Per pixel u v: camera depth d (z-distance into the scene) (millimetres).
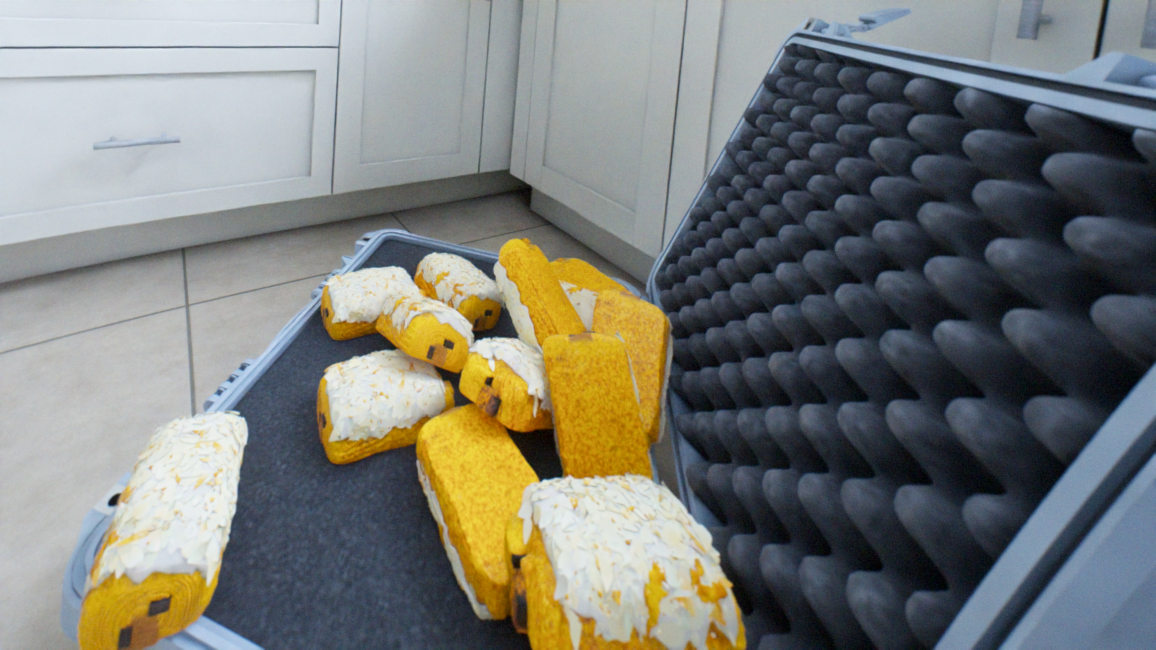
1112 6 498
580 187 1072
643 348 495
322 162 1078
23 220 839
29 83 831
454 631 341
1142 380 200
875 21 543
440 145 1226
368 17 1106
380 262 752
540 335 508
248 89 998
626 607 284
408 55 1162
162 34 910
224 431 403
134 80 902
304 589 357
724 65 814
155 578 324
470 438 418
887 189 350
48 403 668
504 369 444
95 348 759
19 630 462
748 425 372
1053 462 224
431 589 361
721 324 506
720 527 368
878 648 246
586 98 1075
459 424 429
